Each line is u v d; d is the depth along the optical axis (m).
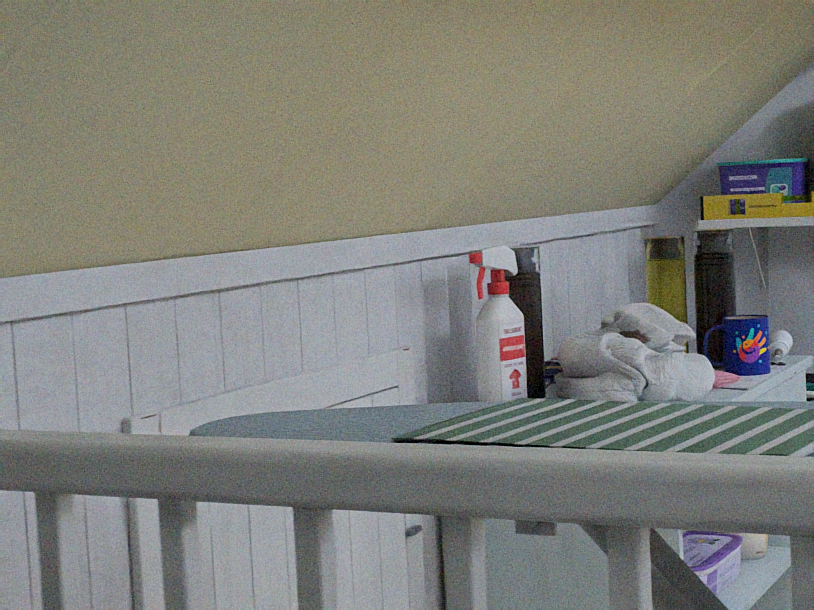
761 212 3.130
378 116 1.872
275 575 2.006
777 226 3.114
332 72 1.670
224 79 1.512
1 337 1.569
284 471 1.030
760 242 3.377
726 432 1.146
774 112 3.342
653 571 1.181
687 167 3.360
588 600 2.336
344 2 1.544
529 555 2.374
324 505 1.020
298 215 1.980
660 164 3.153
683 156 3.236
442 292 2.498
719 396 2.463
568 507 0.939
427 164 2.153
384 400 2.283
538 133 2.385
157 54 1.381
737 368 2.690
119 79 1.374
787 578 2.965
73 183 1.485
